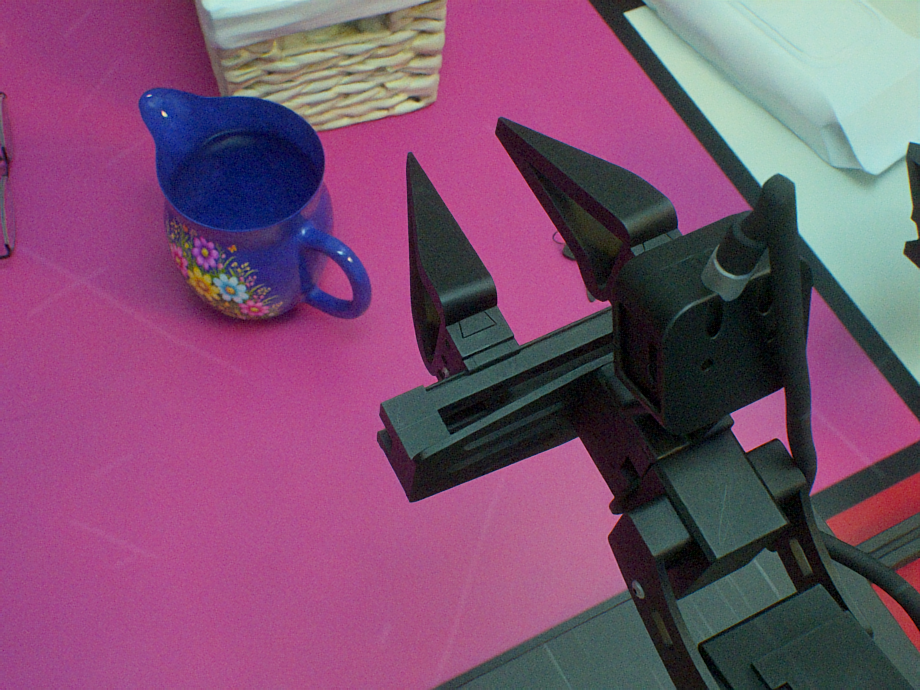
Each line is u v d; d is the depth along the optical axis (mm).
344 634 732
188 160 791
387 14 837
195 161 799
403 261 860
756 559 735
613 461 426
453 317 427
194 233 741
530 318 841
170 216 758
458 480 443
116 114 914
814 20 914
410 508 772
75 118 911
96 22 956
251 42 803
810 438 387
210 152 802
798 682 384
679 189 898
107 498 768
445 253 438
